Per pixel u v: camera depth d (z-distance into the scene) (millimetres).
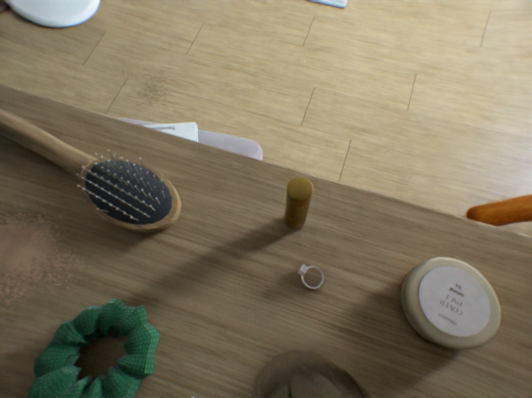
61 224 326
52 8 1419
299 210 273
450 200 1129
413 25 1425
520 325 289
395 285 301
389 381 273
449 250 313
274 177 343
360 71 1339
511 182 1151
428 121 1247
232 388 273
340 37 1407
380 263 309
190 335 288
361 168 1178
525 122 1238
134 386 260
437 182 1154
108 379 258
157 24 1444
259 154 716
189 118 1264
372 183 1155
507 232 319
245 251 314
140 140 361
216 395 271
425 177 1162
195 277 306
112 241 319
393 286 301
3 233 324
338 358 280
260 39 1408
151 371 266
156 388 273
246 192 337
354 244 316
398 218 325
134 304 298
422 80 1318
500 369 277
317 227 322
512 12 1424
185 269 309
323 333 287
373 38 1403
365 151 1203
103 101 1296
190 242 318
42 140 345
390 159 1190
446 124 1241
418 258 310
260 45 1396
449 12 1444
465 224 322
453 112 1261
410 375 275
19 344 288
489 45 1373
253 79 1330
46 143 344
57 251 317
